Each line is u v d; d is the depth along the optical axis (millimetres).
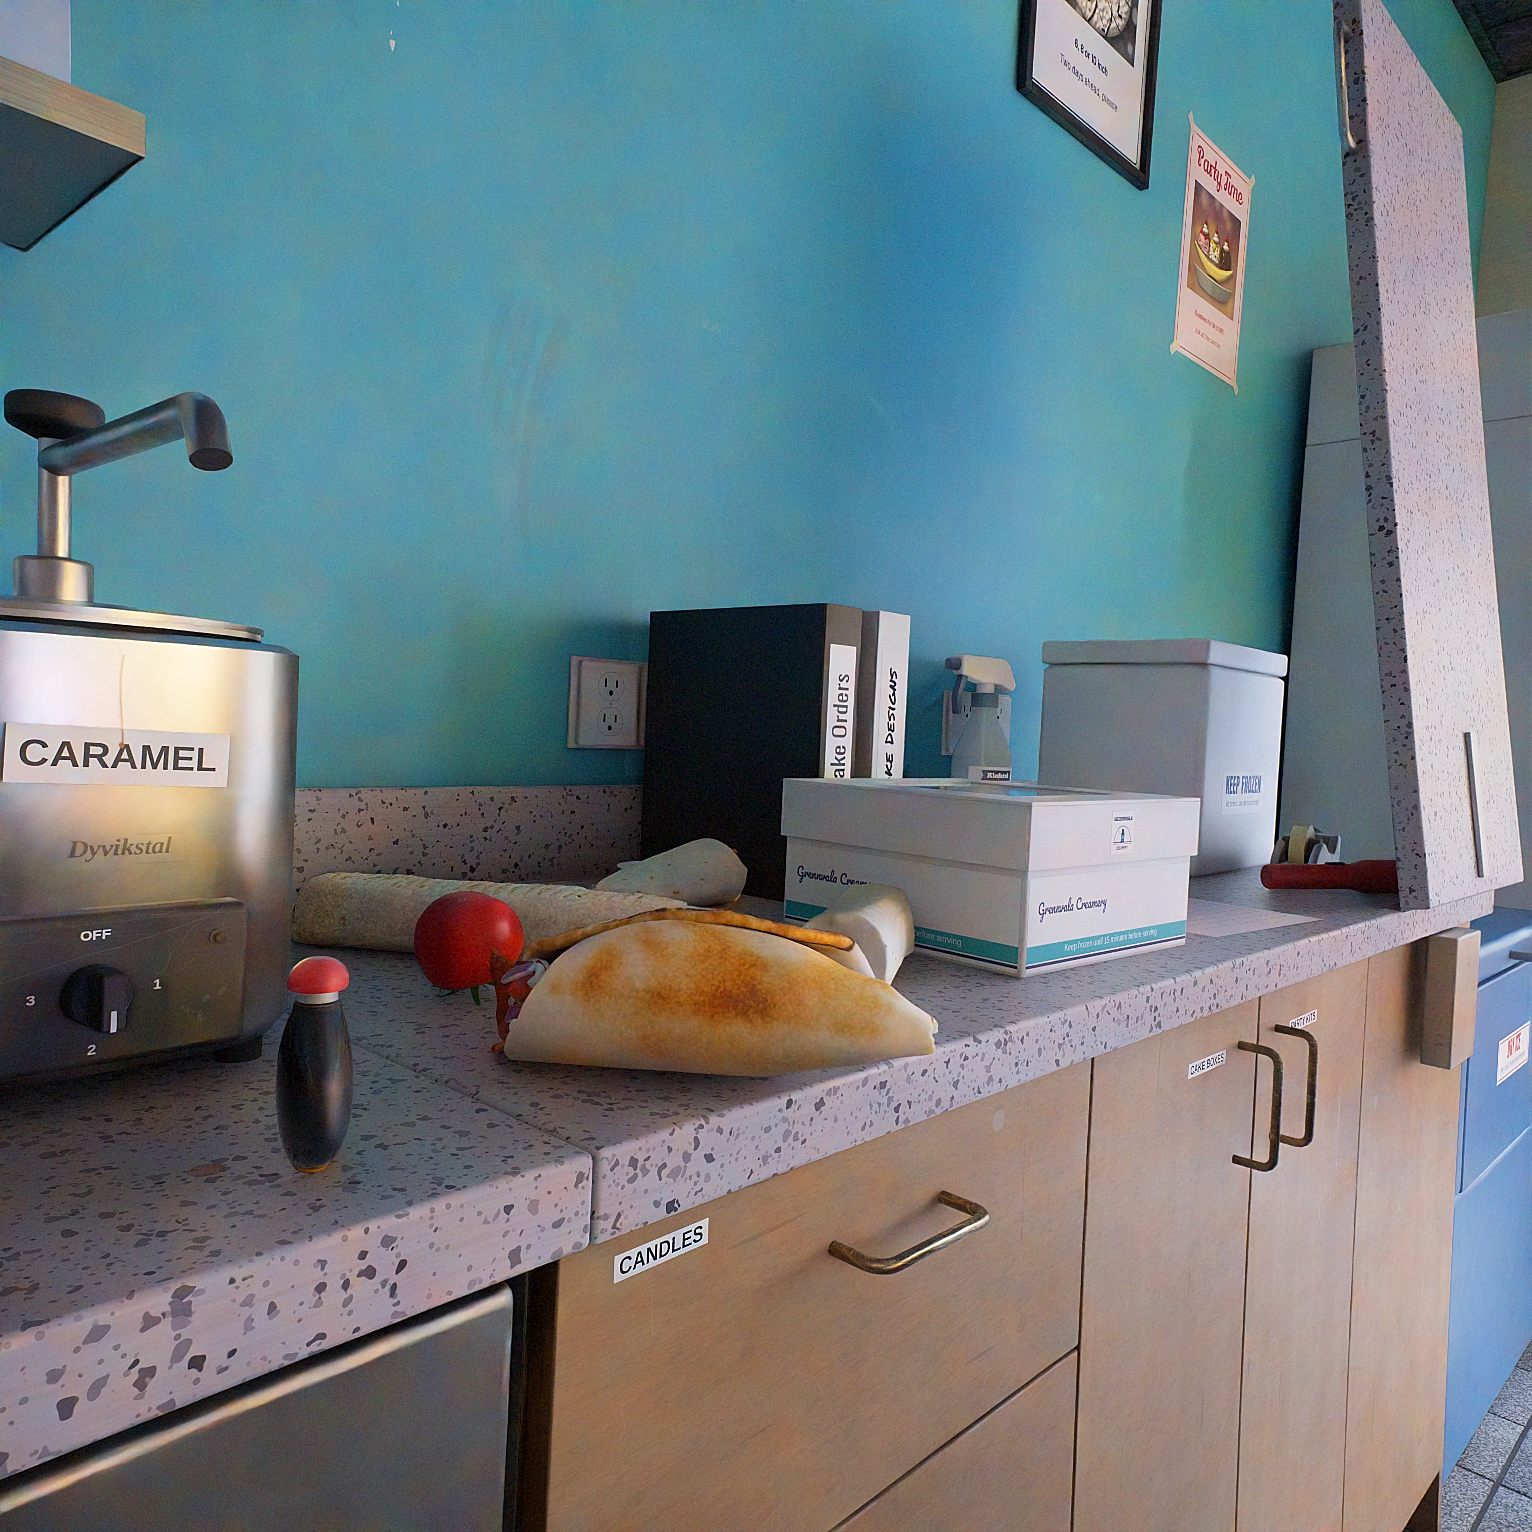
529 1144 474
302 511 1020
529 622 1198
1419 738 1272
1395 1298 1432
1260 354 2537
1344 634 2621
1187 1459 989
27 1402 327
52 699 480
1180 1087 942
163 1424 385
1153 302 2161
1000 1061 692
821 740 1105
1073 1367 832
